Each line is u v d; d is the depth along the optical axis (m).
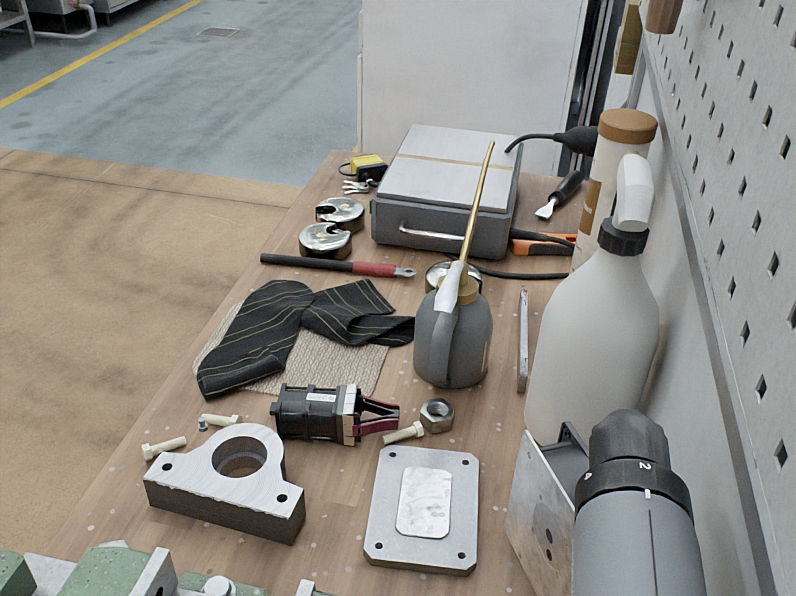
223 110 3.598
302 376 0.731
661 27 0.521
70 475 1.692
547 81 2.493
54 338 2.102
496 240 0.896
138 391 1.930
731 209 0.378
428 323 0.694
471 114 2.623
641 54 0.967
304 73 4.094
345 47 4.524
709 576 0.403
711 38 0.487
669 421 0.547
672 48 0.634
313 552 0.567
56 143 3.217
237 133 3.367
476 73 2.532
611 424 0.391
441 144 1.027
